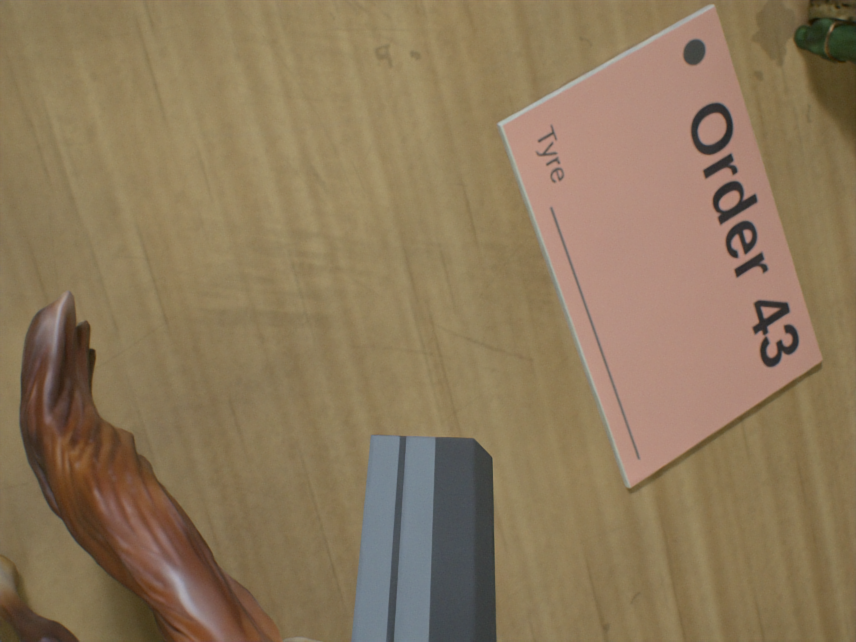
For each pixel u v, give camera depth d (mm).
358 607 190
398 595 192
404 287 482
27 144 430
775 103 525
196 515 467
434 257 484
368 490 211
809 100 530
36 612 452
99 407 450
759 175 524
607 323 510
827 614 569
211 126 450
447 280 487
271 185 460
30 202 433
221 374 463
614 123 499
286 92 457
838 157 539
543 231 495
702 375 528
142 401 455
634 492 527
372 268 477
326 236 469
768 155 527
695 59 508
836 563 567
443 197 482
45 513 449
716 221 520
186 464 463
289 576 482
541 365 505
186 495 465
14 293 435
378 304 479
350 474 485
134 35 437
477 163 485
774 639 561
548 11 487
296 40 456
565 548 520
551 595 521
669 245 515
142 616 465
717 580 547
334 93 463
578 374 511
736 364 533
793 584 560
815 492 558
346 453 483
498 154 488
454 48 476
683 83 507
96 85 435
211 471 467
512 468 507
